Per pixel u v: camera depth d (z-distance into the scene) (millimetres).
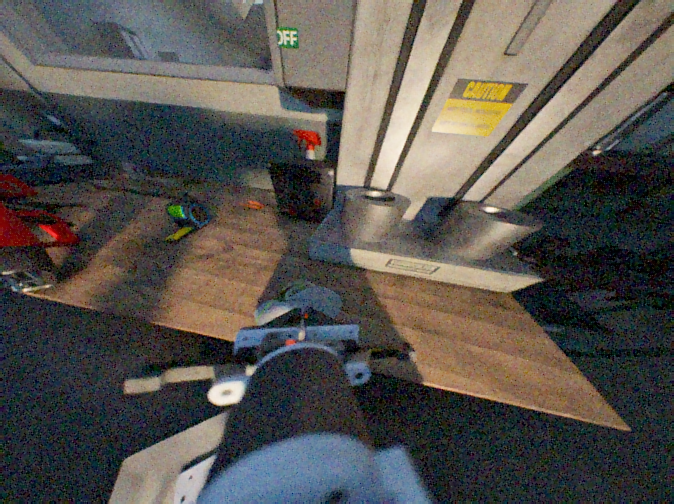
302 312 171
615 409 770
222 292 248
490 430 671
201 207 399
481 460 602
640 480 597
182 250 323
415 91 228
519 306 281
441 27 184
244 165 671
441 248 310
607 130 231
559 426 701
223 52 2308
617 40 171
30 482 486
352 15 196
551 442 658
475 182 314
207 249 333
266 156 622
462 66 209
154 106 551
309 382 61
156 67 462
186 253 316
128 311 210
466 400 746
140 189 534
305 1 194
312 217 466
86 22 1293
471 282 300
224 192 646
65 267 260
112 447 551
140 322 900
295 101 471
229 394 76
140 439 570
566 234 657
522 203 395
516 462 606
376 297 268
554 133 240
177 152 680
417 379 177
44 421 583
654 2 153
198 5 1864
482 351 210
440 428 662
